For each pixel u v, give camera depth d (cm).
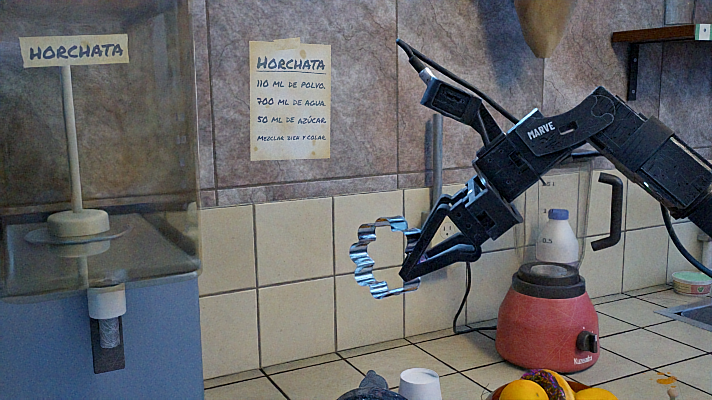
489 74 137.9
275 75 116.8
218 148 114.8
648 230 163.4
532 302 118.4
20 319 67.0
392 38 126.7
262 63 115.4
